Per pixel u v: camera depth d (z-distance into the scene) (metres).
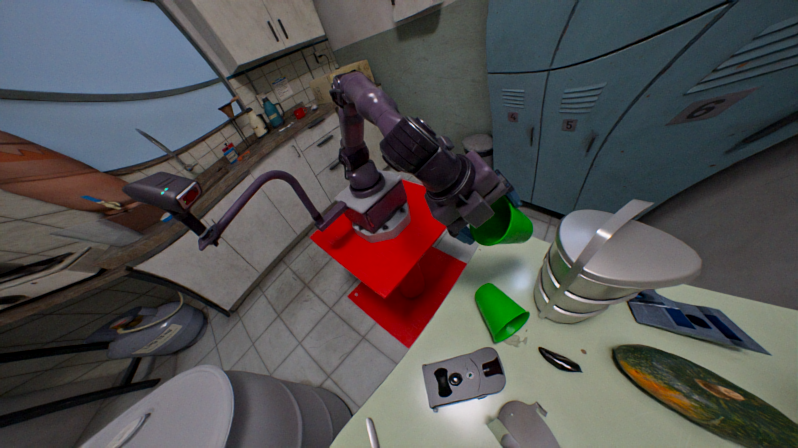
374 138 2.022
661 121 0.721
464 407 0.320
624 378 0.290
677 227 0.822
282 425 0.525
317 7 1.604
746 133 0.696
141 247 0.994
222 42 1.106
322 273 1.636
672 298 0.338
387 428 0.328
